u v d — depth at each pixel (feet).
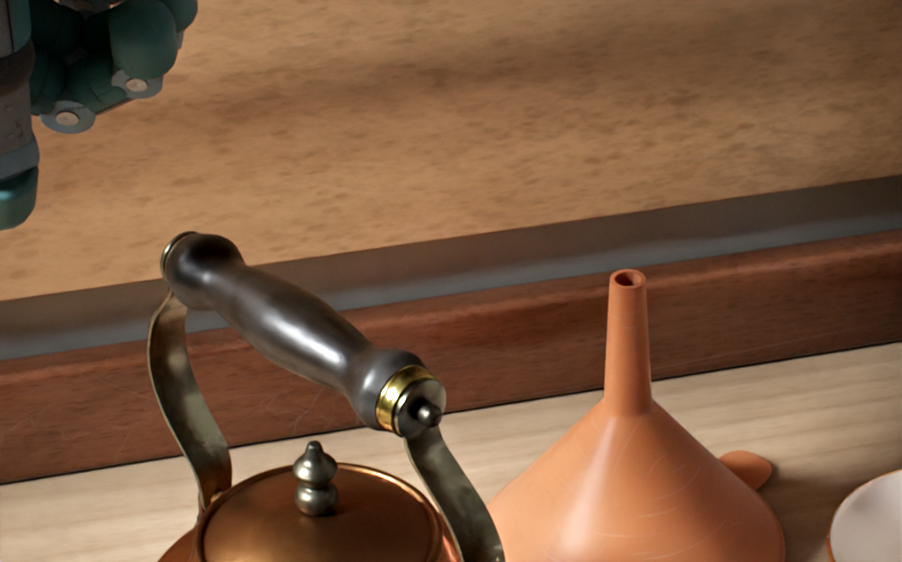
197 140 2.669
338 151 2.730
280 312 2.053
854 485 2.838
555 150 2.814
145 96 2.003
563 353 2.969
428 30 2.676
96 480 2.851
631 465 2.567
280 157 2.712
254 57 2.632
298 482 2.221
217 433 2.324
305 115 2.691
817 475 2.857
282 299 2.062
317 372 2.025
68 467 2.849
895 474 2.437
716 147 2.879
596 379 3.007
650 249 2.995
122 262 2.729
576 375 2.994
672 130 2.847
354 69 2.677
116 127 2.631
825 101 2.888
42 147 2.619
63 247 2.696
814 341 3.076
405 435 1.969
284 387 2.875
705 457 2.642
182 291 2.148
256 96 2.660
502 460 2.886
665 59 2.788
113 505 2.805
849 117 2.911
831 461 2.883
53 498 2.818
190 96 2.636
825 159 2.936
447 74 2.715
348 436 2.933
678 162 2.875
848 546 2.377
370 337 2.871
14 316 2.783
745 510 2.661
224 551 2.160
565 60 2.750
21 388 2.768
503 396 2.979
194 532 2.311
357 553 2.136
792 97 2.870
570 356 2.975
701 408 2.987
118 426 2.837
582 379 3.001
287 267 2.854
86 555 2.718
